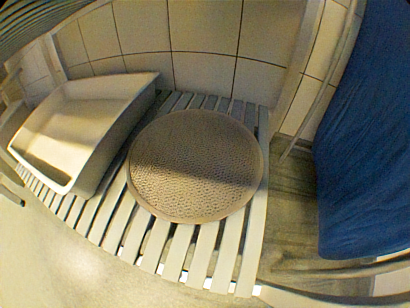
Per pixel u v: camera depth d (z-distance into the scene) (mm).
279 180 528
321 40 241
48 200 250
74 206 252
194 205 262
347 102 218
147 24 317
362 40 125
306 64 317
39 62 406
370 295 176
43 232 355
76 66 457
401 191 79
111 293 296
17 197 349
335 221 211
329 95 357
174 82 486
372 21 71
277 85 401
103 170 286
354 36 178
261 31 286
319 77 328
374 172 137
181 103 441
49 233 360
